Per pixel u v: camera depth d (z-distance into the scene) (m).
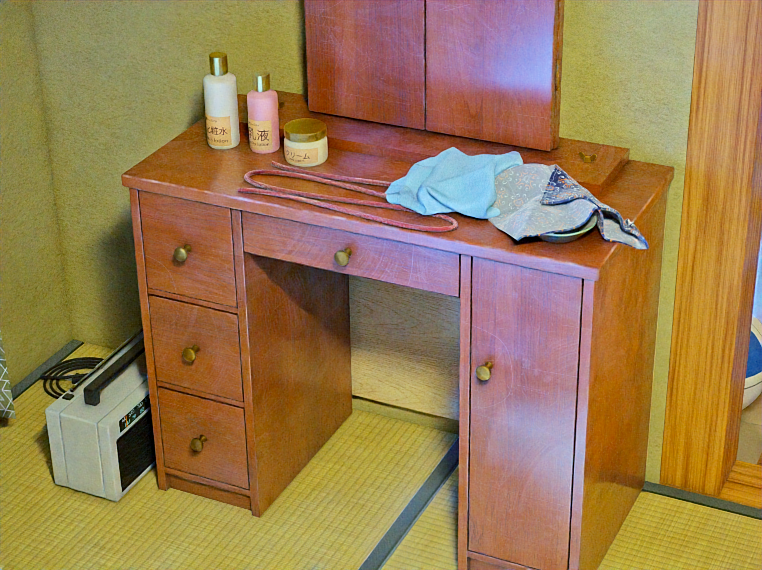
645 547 2.675
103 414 2.759
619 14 2.478
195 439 2.714
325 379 2.903
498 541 2.552
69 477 2.826
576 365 2.337
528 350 2.363
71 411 2.769
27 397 3.118
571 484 2.439
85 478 2.808
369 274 2.428
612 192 2.456
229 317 2.589
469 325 2.389
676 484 2.822
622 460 2.634
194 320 2.626
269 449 2.745
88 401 2.781
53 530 2.742
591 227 2.295
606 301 2.342
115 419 2.746
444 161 2.478
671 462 2.806
